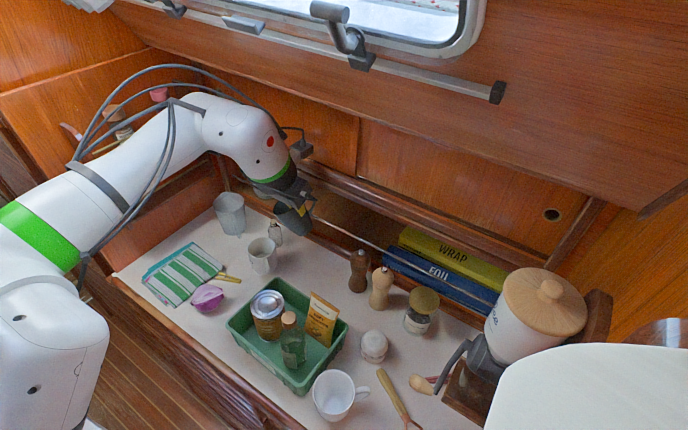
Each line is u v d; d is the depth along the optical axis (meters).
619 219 0.514
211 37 0.621
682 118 0.297
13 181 1.067
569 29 0.278
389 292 0.958
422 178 0.739
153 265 0.993
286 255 1.043
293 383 0.700
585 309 0.413
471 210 0.716
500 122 0.424
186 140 0.642
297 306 0.899
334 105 0.610
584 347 0.092
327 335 0.806
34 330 0.382
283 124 0.871
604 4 0.249
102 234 0.557
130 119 0.611
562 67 0.312
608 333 0.373
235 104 0.644
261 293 0.816
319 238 1.032
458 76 0.390
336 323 0.816
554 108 0.360
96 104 0.762
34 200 0.498
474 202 0.700
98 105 0.766
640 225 0.428
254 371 0.797
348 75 0.503
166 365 1.696
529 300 0.417
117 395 1.594
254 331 0.863
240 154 0.637
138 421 1.520
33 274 0.439
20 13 0.627
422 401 0.759
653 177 0.375
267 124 0.626
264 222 1.140
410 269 0.934
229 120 0.620
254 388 0.734
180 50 0.755
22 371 0.373
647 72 0.277
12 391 0.375
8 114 0.646
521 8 0.283
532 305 0.413
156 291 0.925
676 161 0.340
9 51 0.636
